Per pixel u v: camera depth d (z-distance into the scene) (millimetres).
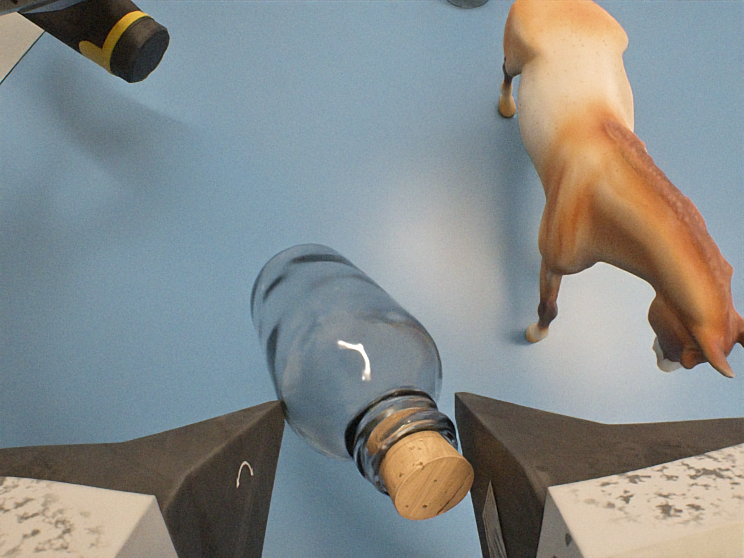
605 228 145
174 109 325
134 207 308
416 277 272
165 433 69
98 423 274
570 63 158
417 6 321
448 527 237
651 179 125
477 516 77
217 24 343
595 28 156
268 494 83
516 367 254
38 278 308
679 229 114
